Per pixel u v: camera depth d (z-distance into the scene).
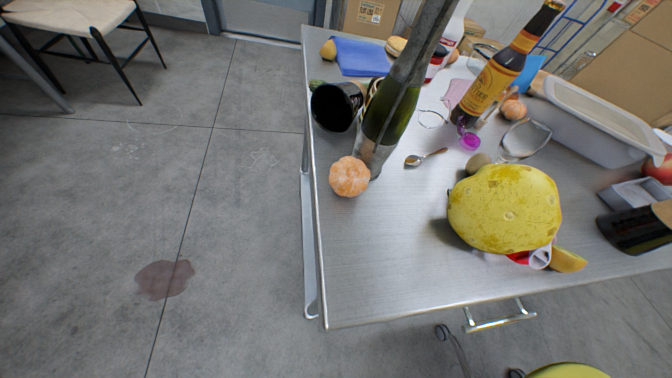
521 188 0.246
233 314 0.925
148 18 1.922
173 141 1.333
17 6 1.049
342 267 0.259
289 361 0.881
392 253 0.284
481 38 2.125
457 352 0.942
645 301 1.470
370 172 0.329
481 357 1.050
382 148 0.278
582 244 0.373
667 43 0.557
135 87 1.505
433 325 1.081
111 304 0.856
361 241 0.284
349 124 0.353
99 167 1.143
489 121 0.542
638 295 1.486
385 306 0.246
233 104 1.630
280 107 1.730
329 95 0.389
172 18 1.946
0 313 0.776
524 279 0.308
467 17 2.293
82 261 0.910
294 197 1.306
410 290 0.263
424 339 1.037
